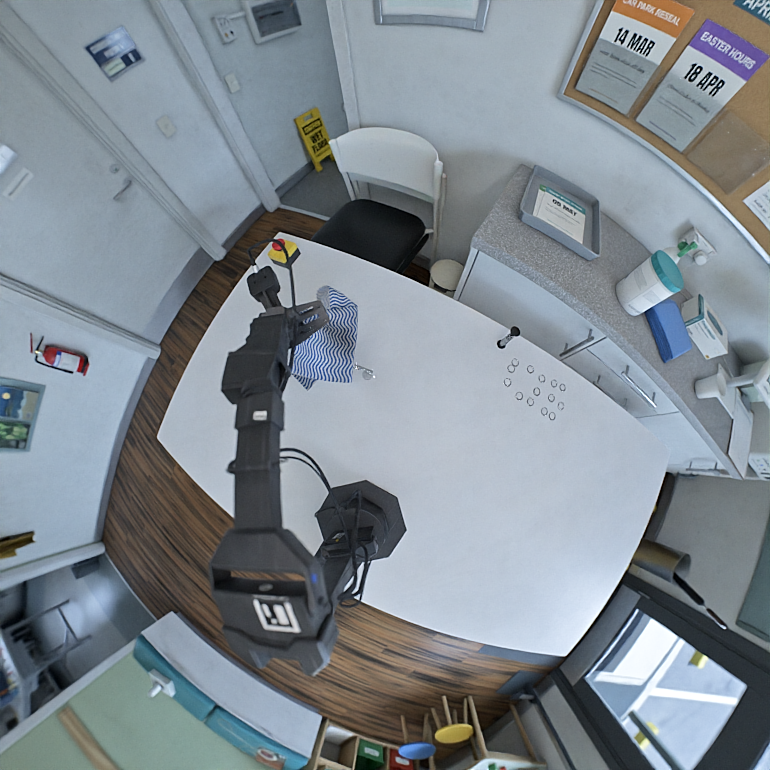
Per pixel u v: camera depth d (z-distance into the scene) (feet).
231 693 2.377
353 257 2.213
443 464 1.844
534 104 1.131
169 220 3.433
